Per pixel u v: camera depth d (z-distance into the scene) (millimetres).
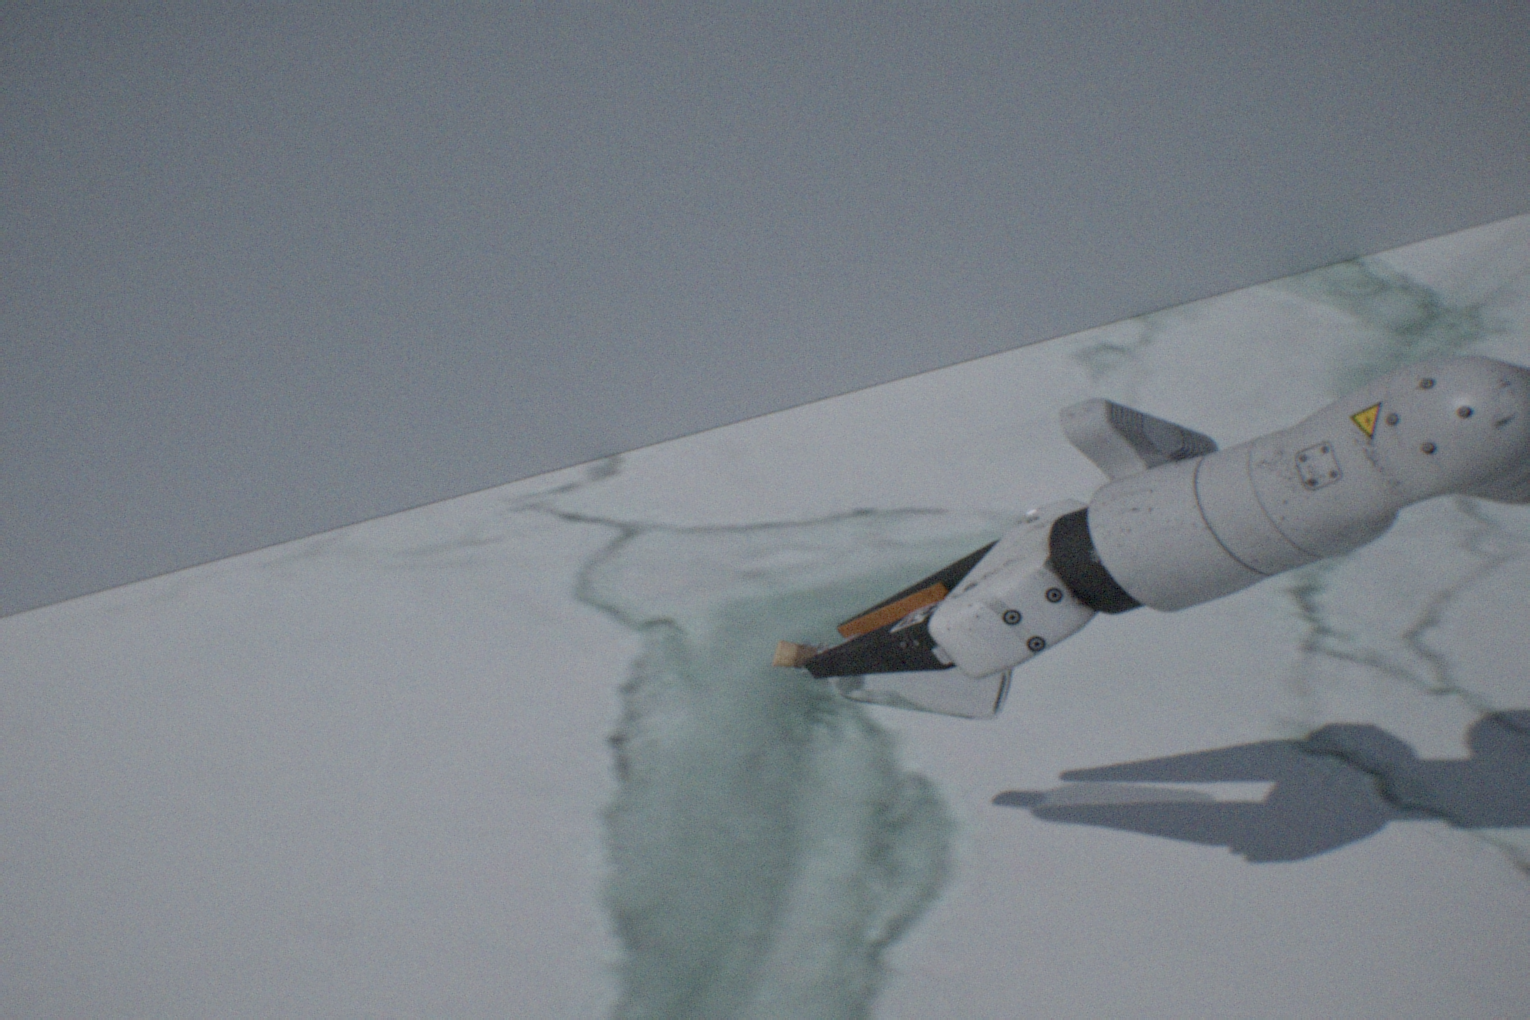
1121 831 2047
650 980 1930
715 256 2440
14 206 2169
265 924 1984
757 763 2119
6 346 2208
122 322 2240
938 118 2480
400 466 2390
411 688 2203
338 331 2320
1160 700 2172
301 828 2068
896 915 1978
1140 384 2551
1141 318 2647
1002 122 2509
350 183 2276
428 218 2315
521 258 2364
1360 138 2681
